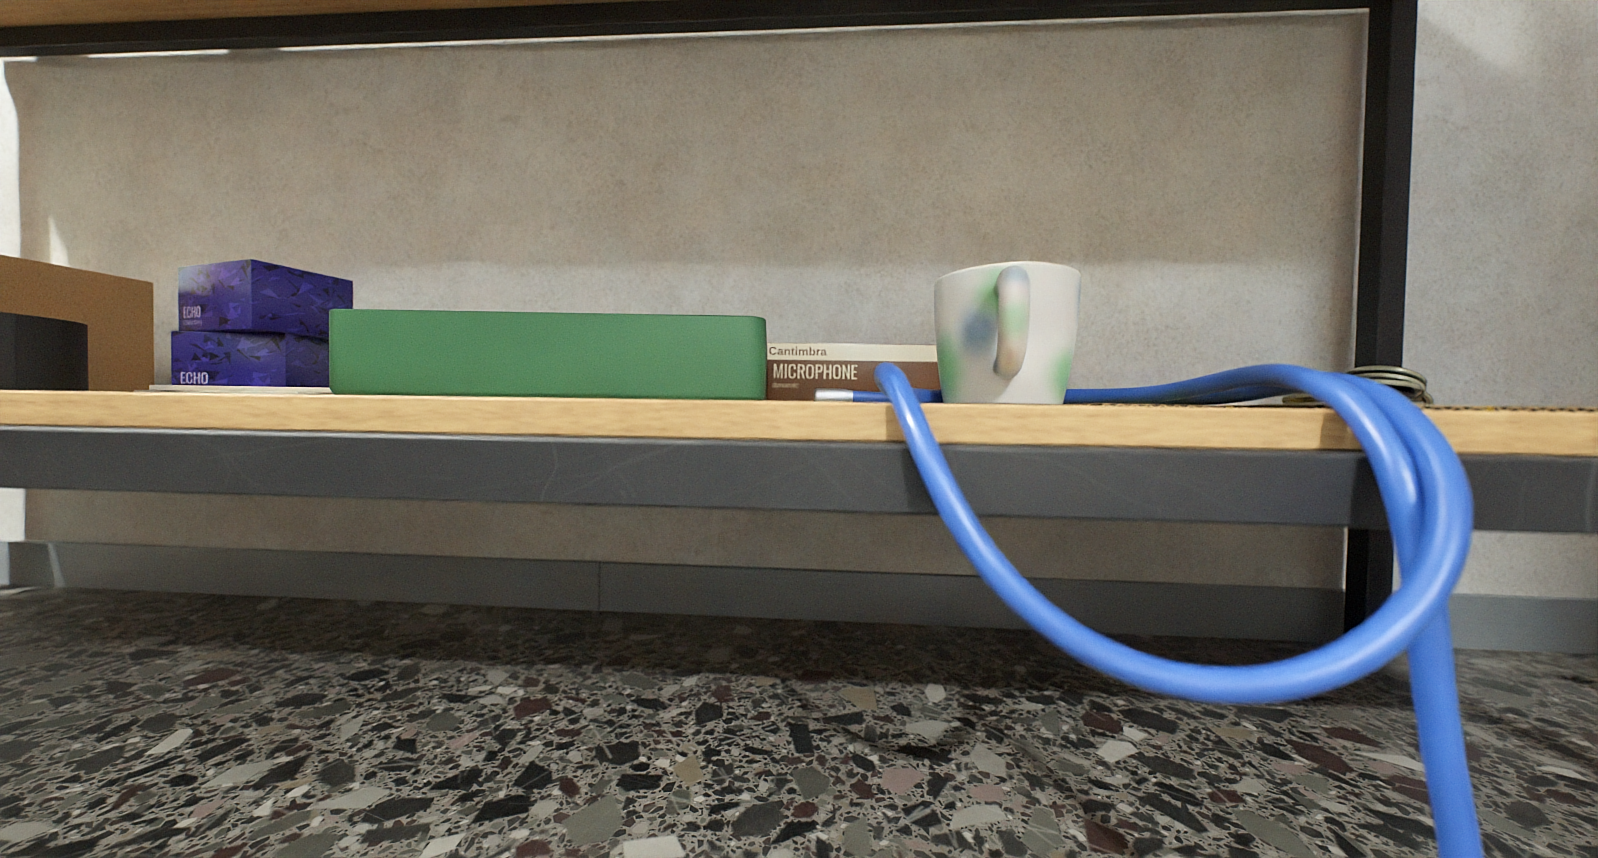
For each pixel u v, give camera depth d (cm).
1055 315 32.6
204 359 59.3
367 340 37.9
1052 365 33.0
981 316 33.3
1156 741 51.0
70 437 26.8
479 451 25.2
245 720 52.1
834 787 44.1
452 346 38.0
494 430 26.9
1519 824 41.2
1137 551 76.7
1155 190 75.4
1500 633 72.3
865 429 25.6
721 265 80.1
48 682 58.5
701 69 79.7
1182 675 18.8
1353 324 73.9
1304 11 73.5
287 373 59.6
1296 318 74.4
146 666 62.4
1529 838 39.8
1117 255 76.0
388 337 37.9
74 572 87.8
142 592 86.4
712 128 79.8
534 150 81.8
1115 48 75.4
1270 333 74.7
